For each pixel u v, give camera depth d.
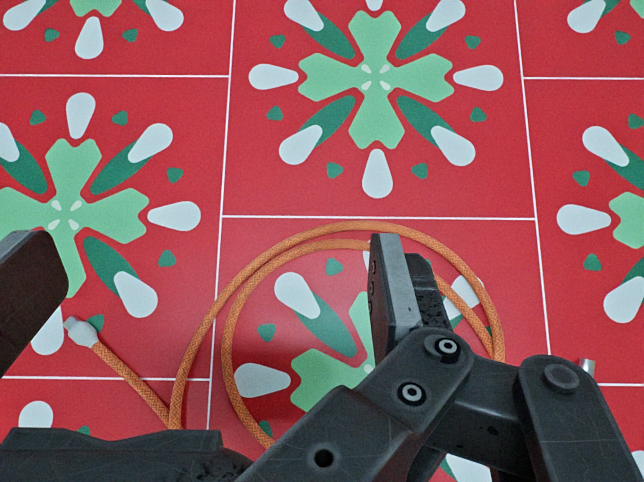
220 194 0.305
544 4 0.336
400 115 0.317
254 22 0.335
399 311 0.085
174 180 0.307
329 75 0.324
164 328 0.285
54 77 0.326
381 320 0.091
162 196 0.305
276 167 0.309
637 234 0.297
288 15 0.336
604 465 0.057
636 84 0.321
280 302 0.289
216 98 0.321
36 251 0.110
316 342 0.283
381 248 0.104
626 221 0.299
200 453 0.060
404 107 0.318
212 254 0.296
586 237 0.296
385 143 0.312
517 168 0.308
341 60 0.327
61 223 0.301
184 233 0.299
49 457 0.059
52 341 0.284
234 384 0.272
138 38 0.332
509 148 0.311
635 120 0.315
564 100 0.319
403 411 0.064
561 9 0.335
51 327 0.286
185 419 0.273
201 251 0.296
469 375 0.073
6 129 0.317
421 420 0.063
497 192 0.304
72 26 0.335
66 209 0.303
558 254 0.294
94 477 0.057
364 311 0.287
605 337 0.282
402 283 0.092
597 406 0.065
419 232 0.292
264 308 0.288
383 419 0.058
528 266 0.292
